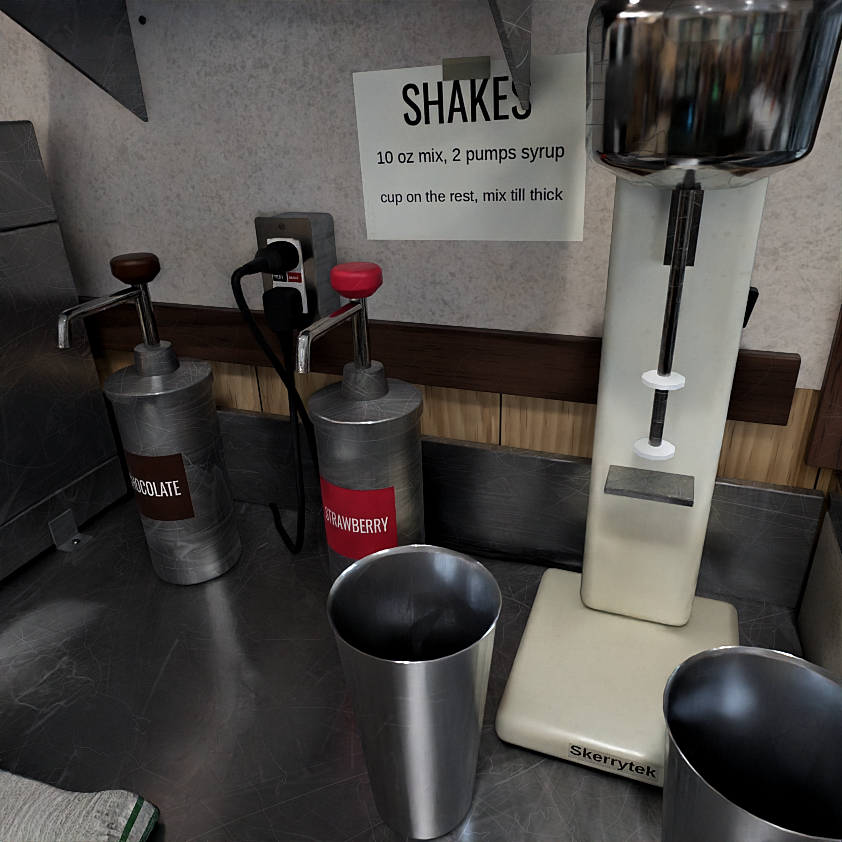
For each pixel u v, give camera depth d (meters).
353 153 0.603
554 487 0.653
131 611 0.644
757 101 0.294
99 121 0.685
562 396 0.613
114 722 0.527
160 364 0.603
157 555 0.665
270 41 0.588
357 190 0.616
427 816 0.420
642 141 0.317
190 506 0.638
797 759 0.351
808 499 0.570
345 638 0.415
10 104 0.715
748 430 0.580
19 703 0.547
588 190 0.546
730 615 0.567
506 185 0.566
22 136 0.643
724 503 0.598
